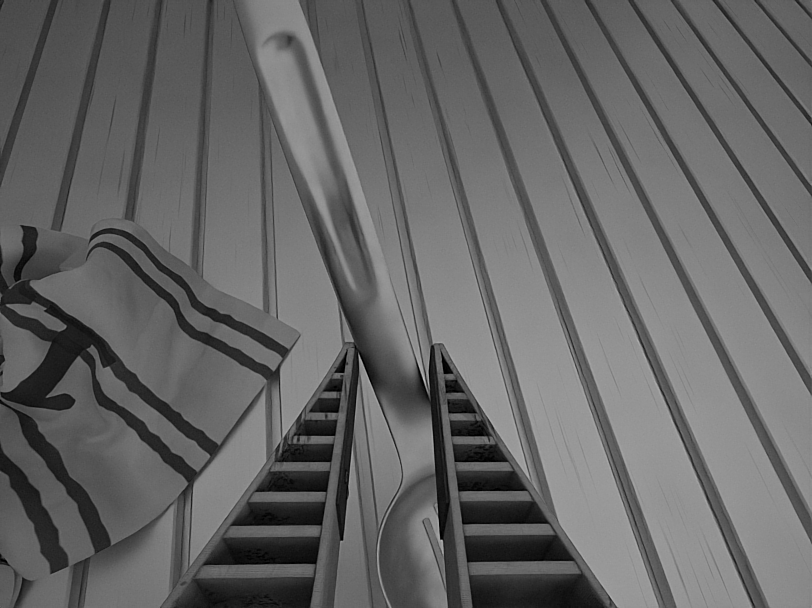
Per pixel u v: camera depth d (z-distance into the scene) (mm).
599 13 529
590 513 280
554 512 280
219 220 366
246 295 337
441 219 379
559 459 294
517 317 340
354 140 415
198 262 361
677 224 389
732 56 503
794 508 298
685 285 370
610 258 376
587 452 297
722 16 538
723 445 304
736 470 297
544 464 292
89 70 444
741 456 301
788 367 333
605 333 338
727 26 529
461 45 487
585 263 366
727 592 265
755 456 302
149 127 409
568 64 482
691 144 435
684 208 398
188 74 444
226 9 495
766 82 485
